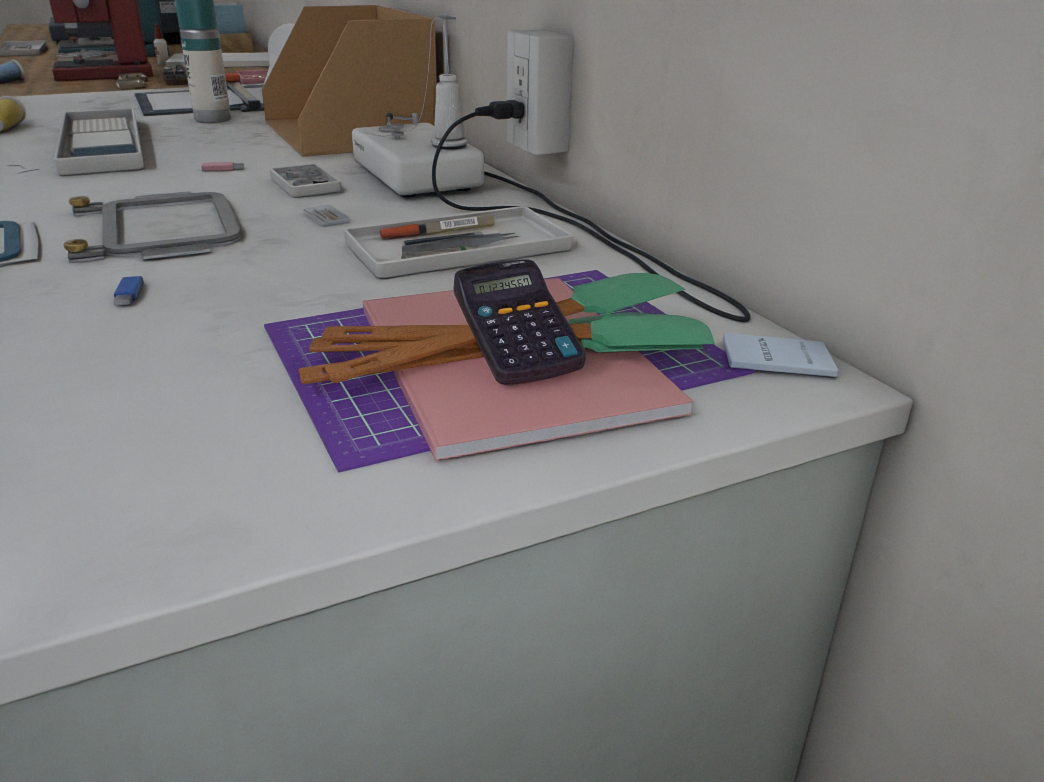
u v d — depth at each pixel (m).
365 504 0.449
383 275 0.738
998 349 0.502
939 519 0.567
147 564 0.404
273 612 0.404
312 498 0.453
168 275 0.742
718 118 0.690
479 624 0.493
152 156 1.131
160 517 0.436
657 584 0.551
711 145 0.705
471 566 0.469
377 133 1.046
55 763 0.405
